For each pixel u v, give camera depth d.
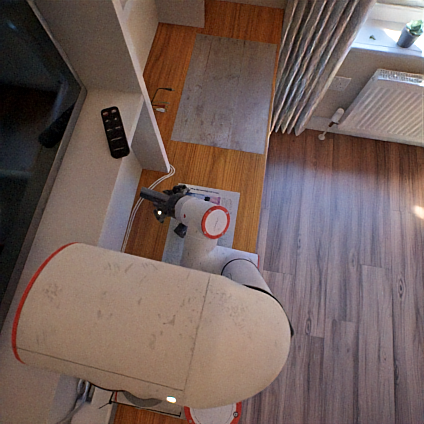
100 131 0.499
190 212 0.612
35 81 0.346
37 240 0.439
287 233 1.591
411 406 1.345
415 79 1.237
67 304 0.198
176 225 0.831
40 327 0.194
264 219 1.614
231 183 0.873
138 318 0.196
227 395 0.198
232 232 0.827
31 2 0.317
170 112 0.948
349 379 1.376
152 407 0.507
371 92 1.319
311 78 1.344
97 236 0.442
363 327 1.447
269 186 1.675
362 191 1.672
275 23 1.074
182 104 0.957
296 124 1.736
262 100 0.965
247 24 1.071
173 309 0.201
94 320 0.194
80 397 0.653
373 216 1.627
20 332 0.196
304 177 1.695
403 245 1.578
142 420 0.684
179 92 0.973
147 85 0.980
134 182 0.830
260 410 1.333
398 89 1.271
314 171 1.707
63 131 0.421
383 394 1.358
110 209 0.468
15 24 0.302
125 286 0.209
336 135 1.785
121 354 0.191
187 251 0.610
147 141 0.703
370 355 1.409
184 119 0.939
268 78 0.994
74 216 0.452
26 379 0.382
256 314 0.218
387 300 1.488
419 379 1.379
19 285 0.419
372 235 1.593
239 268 0.432
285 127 1.705
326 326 1.447
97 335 0.192
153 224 0.831
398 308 1.477
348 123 1.560
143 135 0.677
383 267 1.540
